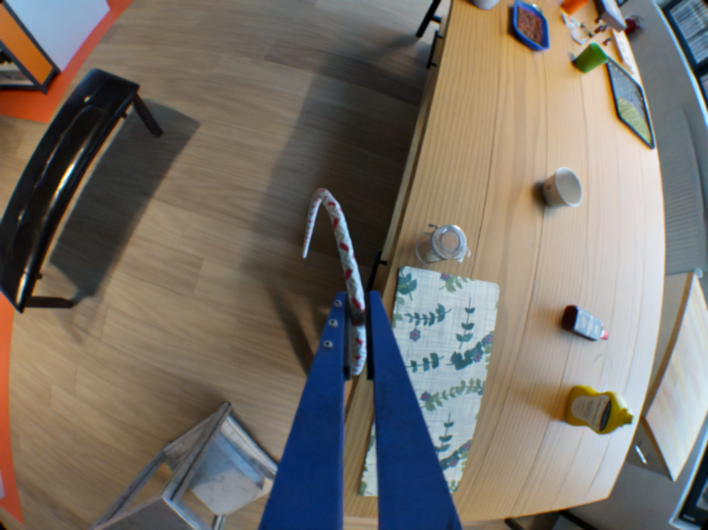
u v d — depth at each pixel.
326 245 1.518
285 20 1.637
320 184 1.547
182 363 1.343
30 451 1.046
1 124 1.209
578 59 0.729
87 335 1.260
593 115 0.730
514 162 0.643
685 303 0.789
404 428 0.078
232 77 1.538
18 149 1.243
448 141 0.619
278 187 1.512
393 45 1.728
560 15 0.797
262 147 1.521
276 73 1.581
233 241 1.450
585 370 0.621
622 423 0.435
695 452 0.822
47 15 0.911
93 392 1.226
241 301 1.426
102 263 1.319
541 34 0.723
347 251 0.113
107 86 0.970
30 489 0.978
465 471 0.547
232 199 1.470
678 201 1.391
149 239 1.385
